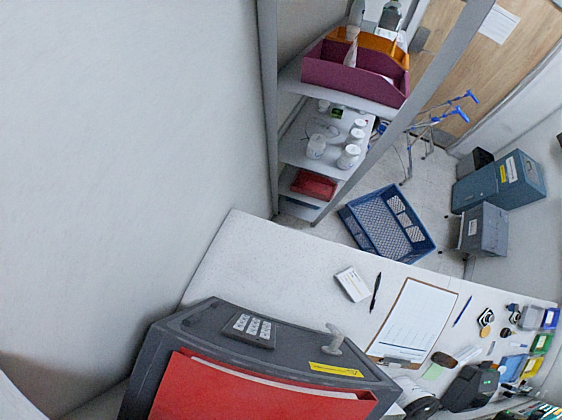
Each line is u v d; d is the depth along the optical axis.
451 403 0.263
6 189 0.073
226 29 0.198
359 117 0.798
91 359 0.175
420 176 1.664
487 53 0.708
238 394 0.159
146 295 0.319
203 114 0.277
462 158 1.718
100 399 0.160
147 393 0.163
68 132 0.110
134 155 0.196
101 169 0.161
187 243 0.419
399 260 1.357
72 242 0.149
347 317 0.477
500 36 0.528
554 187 0.688
